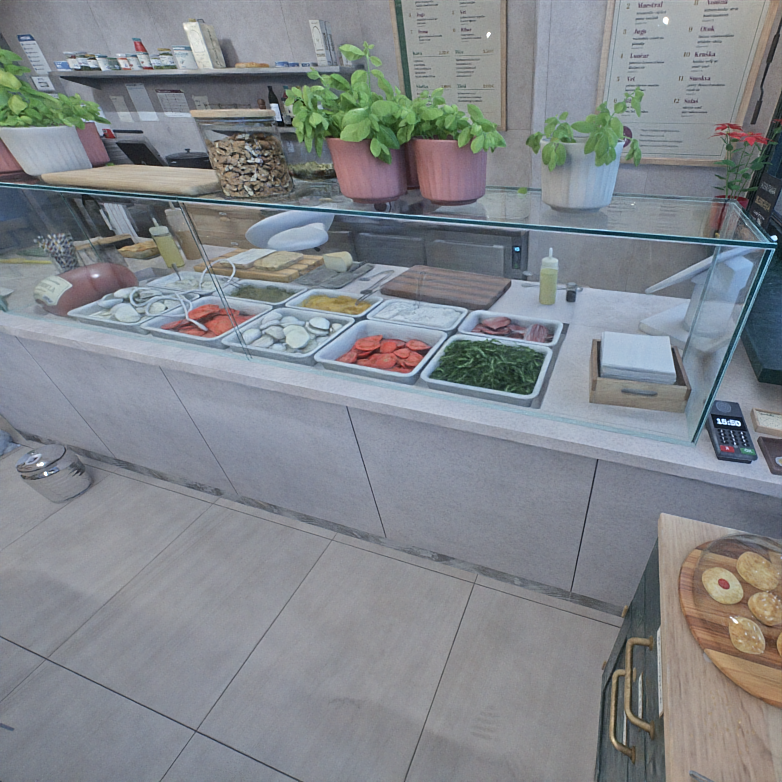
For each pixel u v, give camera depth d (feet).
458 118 2.418
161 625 4.366
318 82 9.803
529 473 3.491
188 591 4.672
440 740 3.595
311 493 4.849
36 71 11.888
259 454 4.674
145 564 4.943
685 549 2.143
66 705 3.783
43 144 3.371
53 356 4.773
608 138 2.123
